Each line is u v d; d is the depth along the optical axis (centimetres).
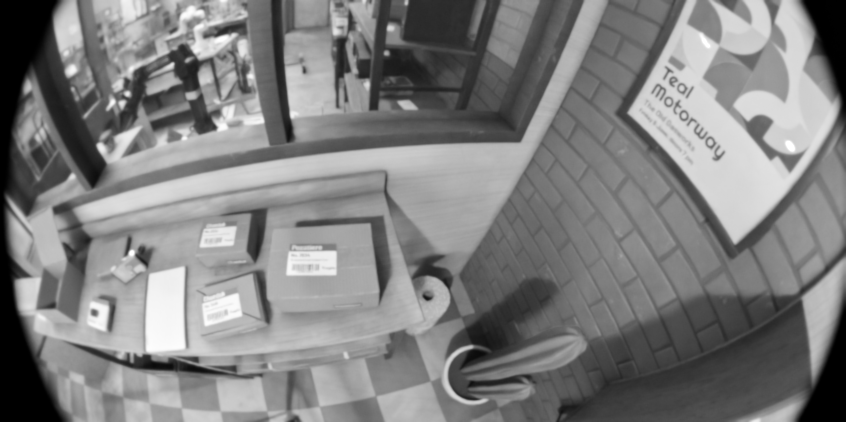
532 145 81.4
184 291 39.6
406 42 85.5
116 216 36.3
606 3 42.3
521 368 59.2
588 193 66.0
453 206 94.7
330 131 55.8
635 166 49.9
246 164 49.6
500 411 107.1
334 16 259.8
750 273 21.4
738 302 23.3
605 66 51.1
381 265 58.3
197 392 73.4
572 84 63.2
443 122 66.9
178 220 49.7
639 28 37.5
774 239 16.1
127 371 54.4
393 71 143.9
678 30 28.0
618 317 56.8
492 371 70.1
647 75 39.5
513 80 68.4
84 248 28.9
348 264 47.3
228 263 47.4
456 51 91.0
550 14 48.2
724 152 26.6
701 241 34.2
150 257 40.8
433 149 69.0
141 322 30.1
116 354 55.4
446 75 136.9
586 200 67.2
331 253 47.9
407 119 64.6
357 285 45.0
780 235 14.8
